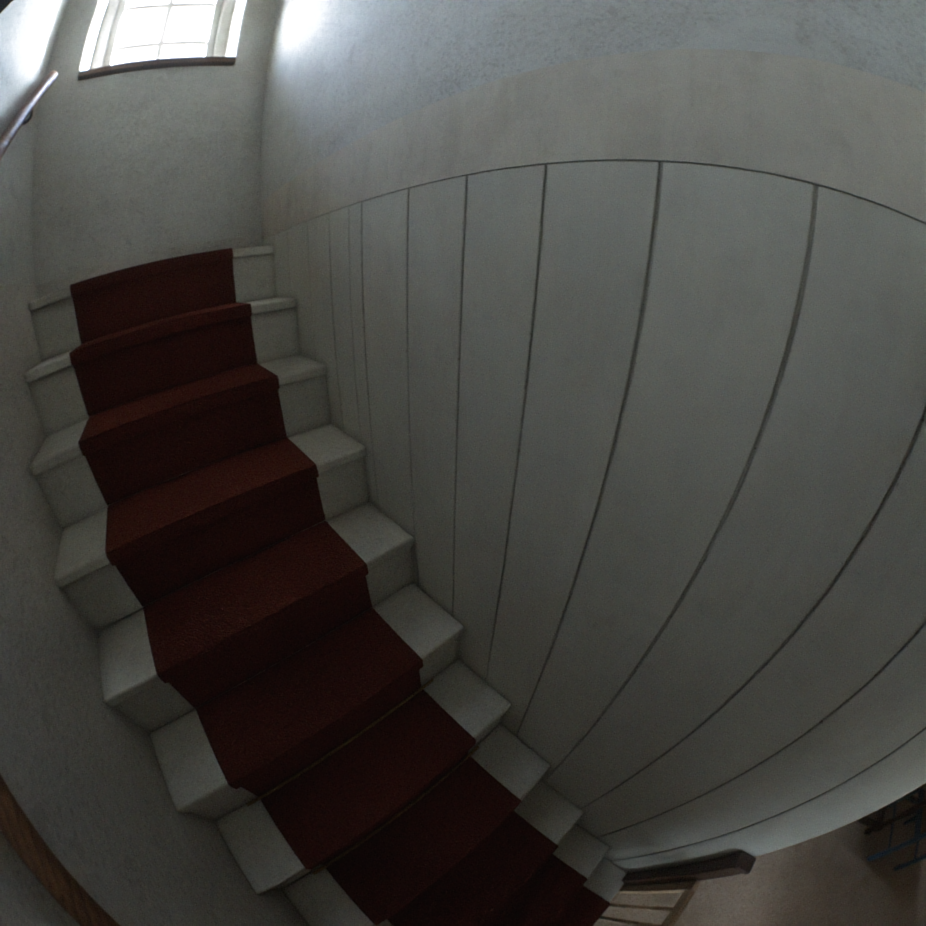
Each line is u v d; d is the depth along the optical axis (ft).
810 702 1.149
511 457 2.094
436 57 1.252
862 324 0.706
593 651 2.164
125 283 2.484
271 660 2.652
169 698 1.991
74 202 1.780
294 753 2.154
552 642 2.442
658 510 1.544
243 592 2.552
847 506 0.920
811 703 1.145
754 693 1.388
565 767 3.012
